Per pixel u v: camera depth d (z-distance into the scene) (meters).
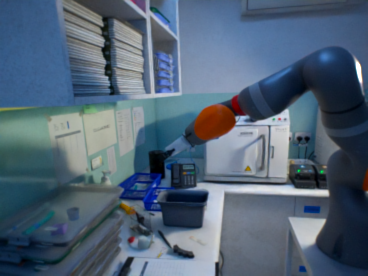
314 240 0.992
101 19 0.606
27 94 0.426
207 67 1.965
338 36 1.747
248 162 1.454
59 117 0.944
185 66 1.995
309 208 1.388
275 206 1.423
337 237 0.877
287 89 0.741
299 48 1.812
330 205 0.923
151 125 2.026
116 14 0.727
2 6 0.398
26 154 0.792
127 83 0.697
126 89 0.684
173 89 1.234
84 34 0.521
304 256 0.903
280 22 1.796
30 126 0.807
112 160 1.363
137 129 1.722
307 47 1.800
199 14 1.886
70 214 0.684
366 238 0.826
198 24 1.904
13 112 0.743
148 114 1.952
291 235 1.175
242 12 1.750
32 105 0.429
